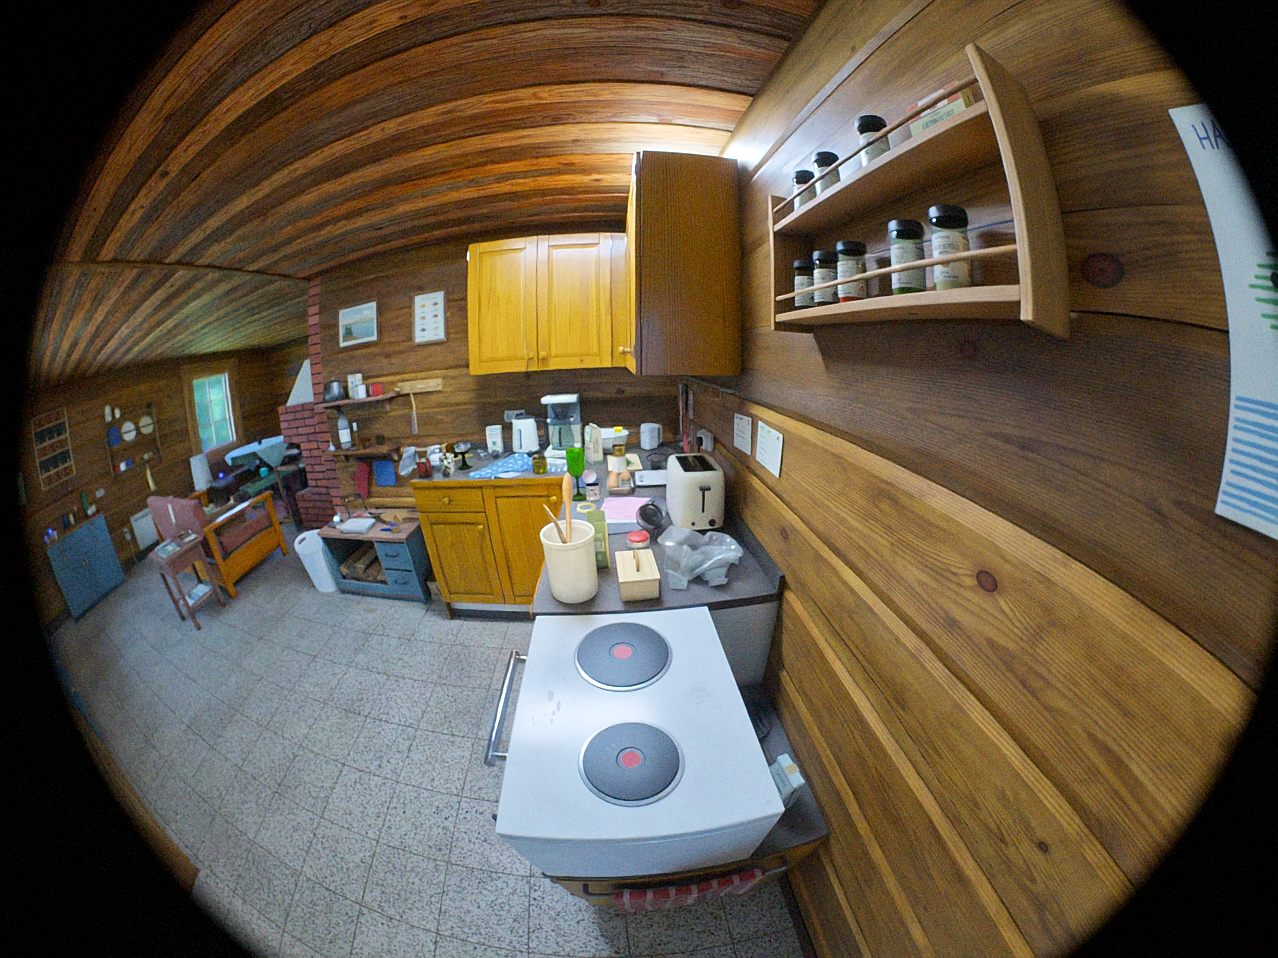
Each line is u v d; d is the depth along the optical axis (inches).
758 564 38.09
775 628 34.39
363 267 68.55
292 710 34.69
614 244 67.20
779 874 21.85
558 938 14.93
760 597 32.87
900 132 12.14
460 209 54.25
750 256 37.24
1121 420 5.19
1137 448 4.57
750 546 40.55
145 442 48.55
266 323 89.67
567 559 30.43
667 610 31.63
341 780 27.17
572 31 17.09
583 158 42.96
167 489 63.36
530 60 20.37
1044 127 4.42
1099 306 5.44
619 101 29.66
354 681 48.28
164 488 61.24
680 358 41.55
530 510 67.73
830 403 24.68
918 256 12.43
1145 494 4.20
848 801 17.25
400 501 86.81
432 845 23.63
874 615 19.12
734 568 37.56
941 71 7.45
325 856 13.10
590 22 16.20
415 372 79.14
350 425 79.04
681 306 39.95
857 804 16.41
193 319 44.48
